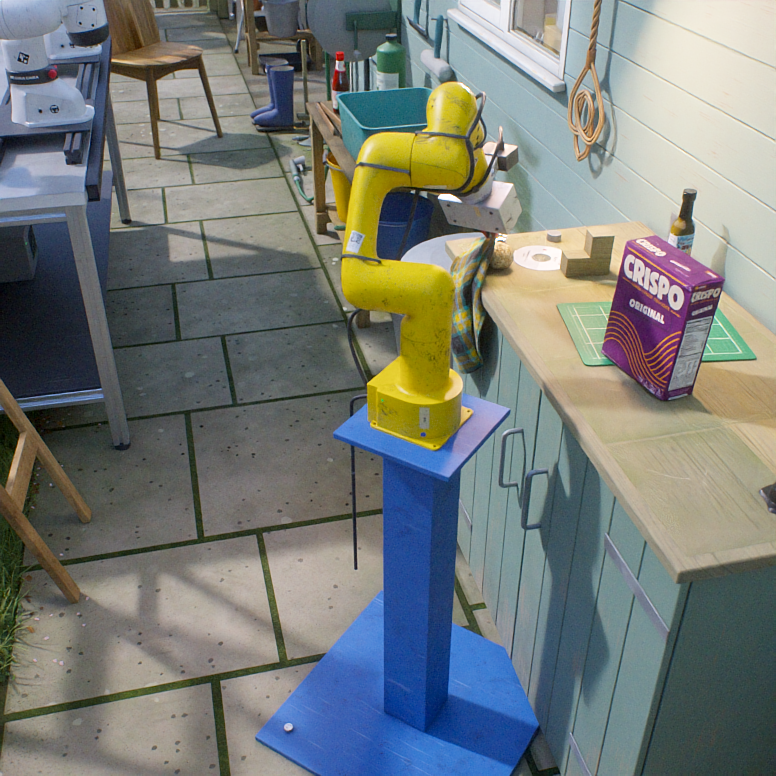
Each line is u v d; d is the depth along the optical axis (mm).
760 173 1642
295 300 3472
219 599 2207
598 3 2078
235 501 2506
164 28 7258
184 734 1895
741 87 1662
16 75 2470
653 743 1387
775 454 1346
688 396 1472
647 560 1280
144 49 4916
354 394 2942
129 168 4649
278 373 3046
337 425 2801
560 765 1759
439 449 1460
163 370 3061
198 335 3254
